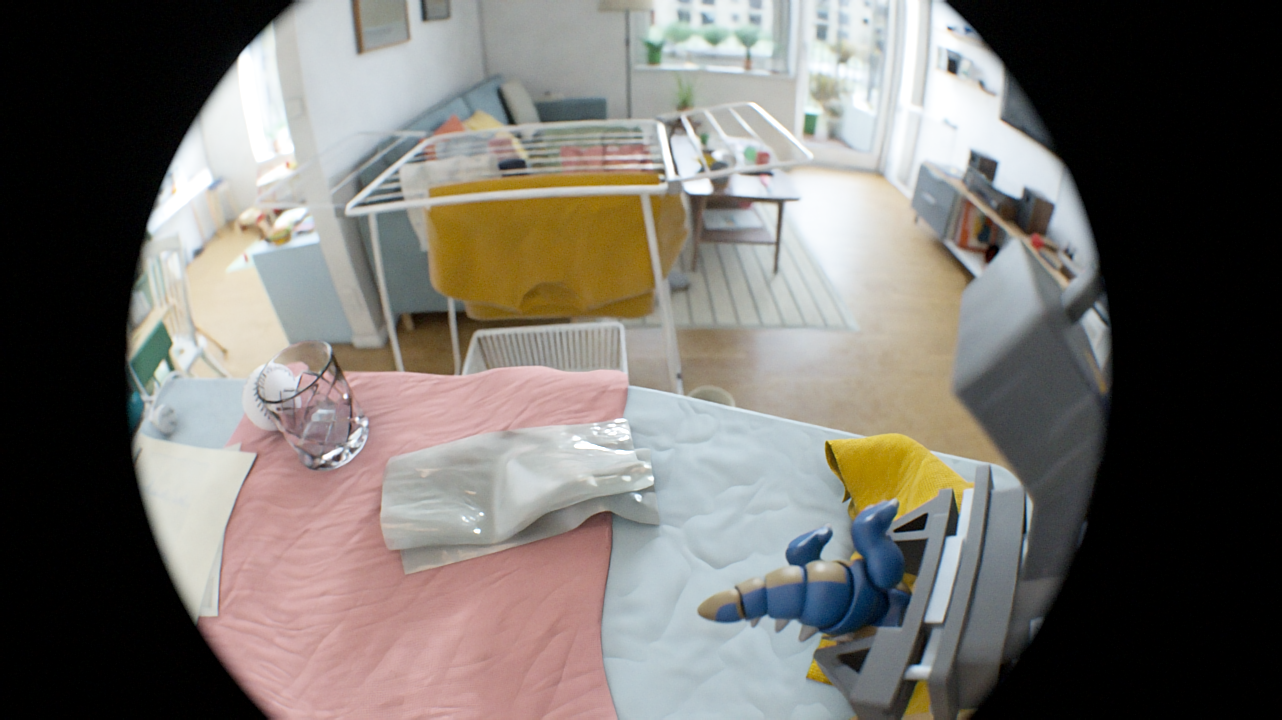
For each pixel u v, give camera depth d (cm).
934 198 246.1
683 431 41.8
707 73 301.8
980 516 14.4
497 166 94.6
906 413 156.6
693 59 310.8
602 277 97.7
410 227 160.8
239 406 44.9
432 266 94.9
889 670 11.8
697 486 37.5
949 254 252.3
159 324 61.4
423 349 190.9
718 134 334.9
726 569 32.0
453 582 31.3
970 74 216.1
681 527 34.8
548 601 30.3
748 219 234.1
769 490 36.8
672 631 28.7
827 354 182.0
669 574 31.9
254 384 37.8
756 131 330.6
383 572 31.5
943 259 246.5
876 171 366.1
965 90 229.2
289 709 21.5
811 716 23.1
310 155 133.6
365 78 152.9
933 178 243.1
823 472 37.7
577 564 32.6
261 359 191.0
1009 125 187.4
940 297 214.4
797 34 272.3
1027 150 182.7
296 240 164.9
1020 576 11.3
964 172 224.2
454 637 28.1
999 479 35.0
